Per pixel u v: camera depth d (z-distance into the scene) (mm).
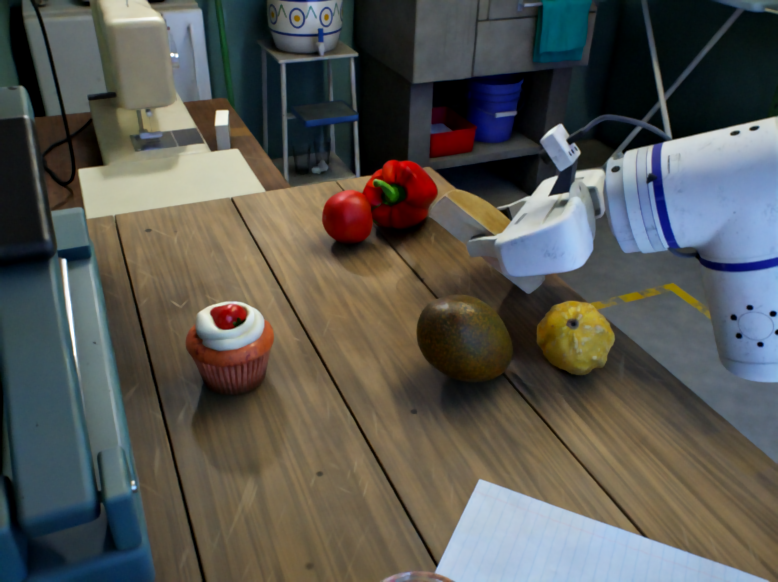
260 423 605
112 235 869
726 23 2507
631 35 3271
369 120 2950
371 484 552
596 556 502
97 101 1436
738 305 653
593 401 638
